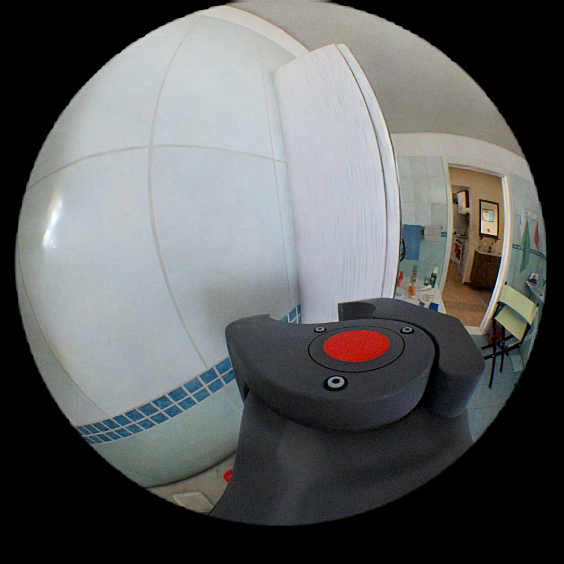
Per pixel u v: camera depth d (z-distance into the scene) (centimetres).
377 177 18.1
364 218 21.5
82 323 6.4
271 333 5.4
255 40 11.5
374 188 19.0
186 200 15.3
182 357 15.9
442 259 118.7
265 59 16.6
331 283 28.6
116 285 10.2
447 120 45.9
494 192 86.2
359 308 8.7
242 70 14.5
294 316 34.3
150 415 10.2
